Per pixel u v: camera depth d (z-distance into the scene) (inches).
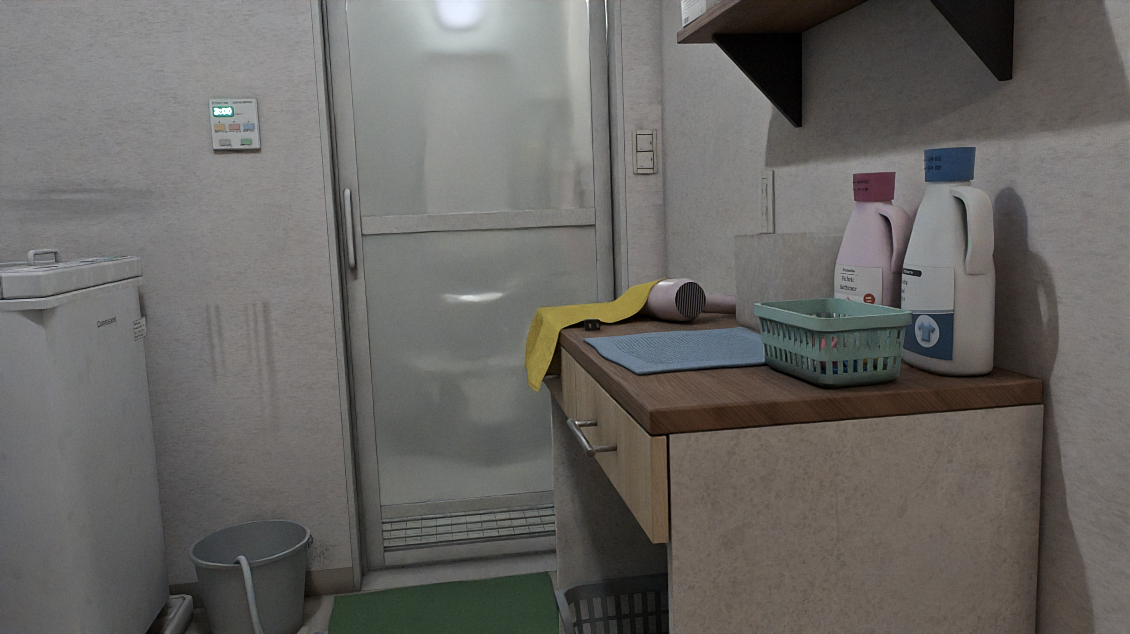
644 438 34.34
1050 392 35.81
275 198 86.30
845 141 52.01
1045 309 35.82
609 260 96.14
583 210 94.97
